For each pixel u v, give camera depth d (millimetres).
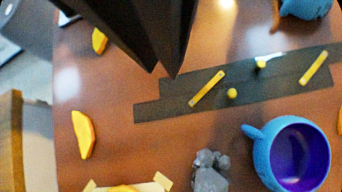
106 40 378
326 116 247
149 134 313
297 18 290
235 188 261
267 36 298
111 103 345
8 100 434
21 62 1794
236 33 313
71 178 333
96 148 333
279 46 289
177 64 69
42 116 533
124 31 63
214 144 283
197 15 340
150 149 307
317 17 256
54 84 395
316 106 255
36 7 970
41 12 1011
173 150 297
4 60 1748
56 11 454
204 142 287
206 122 293
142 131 317
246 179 260
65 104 374
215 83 298
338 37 263
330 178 226
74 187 327
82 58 389
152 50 79
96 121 345
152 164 300
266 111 274
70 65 394
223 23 323
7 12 863
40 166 477
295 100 265
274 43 292
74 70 388
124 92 343
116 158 319
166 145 301
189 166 285
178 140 298
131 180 303
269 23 302
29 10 935
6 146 402
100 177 318
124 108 336
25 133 455
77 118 340
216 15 330
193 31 335
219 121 288
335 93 249
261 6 312
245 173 262
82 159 335
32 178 438
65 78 390
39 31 1056
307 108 258
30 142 465
